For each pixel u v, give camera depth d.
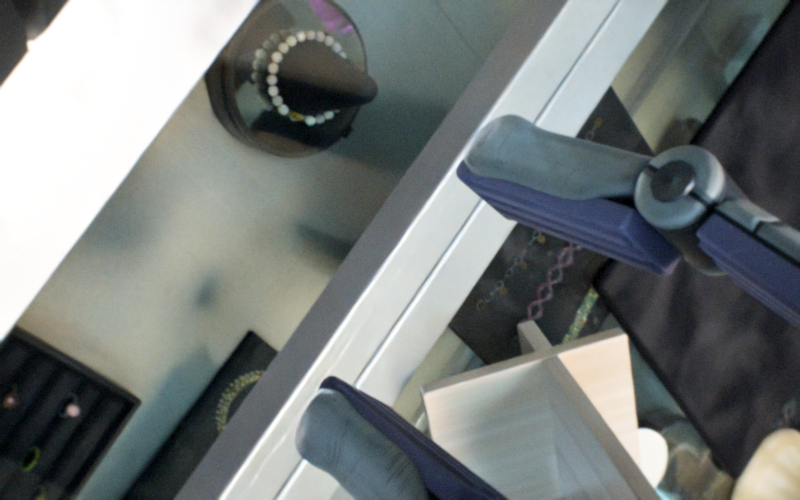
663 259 0.146
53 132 0.381
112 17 0.384
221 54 0.821
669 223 0.134
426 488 0.140
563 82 0.470
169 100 0.406
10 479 0.820
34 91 0.373
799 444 0.650
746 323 0.581
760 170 0.551
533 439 0.461
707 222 0.130
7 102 0.368
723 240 0.128
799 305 0.118
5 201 0.376
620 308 0.506
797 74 0.550
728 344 0.575
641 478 0.366
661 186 0.136
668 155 0.138
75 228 0.395
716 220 0.130
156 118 0.404
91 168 0.393
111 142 0.396
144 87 0.398
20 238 0.383
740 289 0.569
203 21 0.406
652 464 0.560
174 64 0.403
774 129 0.550
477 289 0.768
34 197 0.383
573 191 0.146
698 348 0.557
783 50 0.536
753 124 0.537
